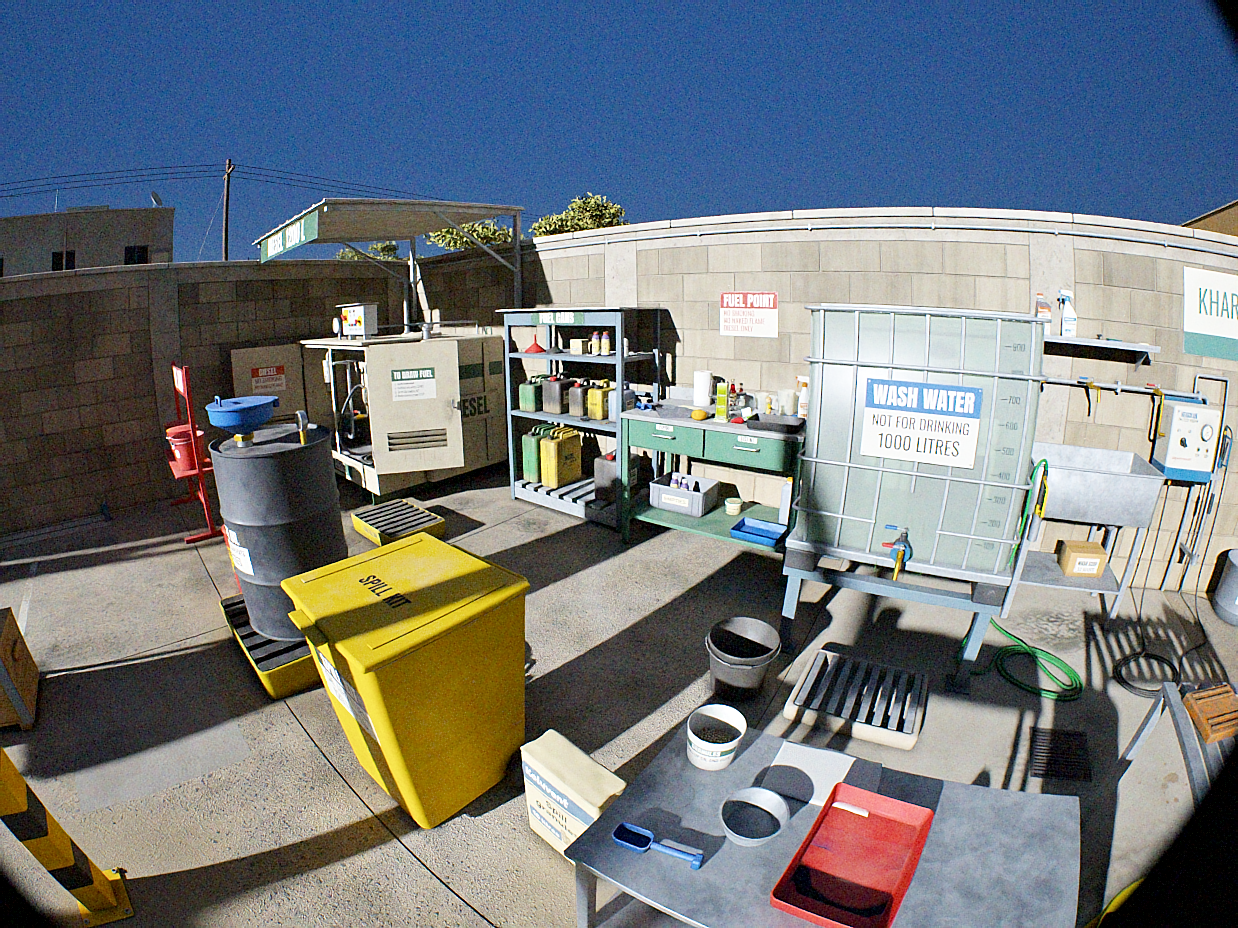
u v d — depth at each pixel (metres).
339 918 0.743
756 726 1.589
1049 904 0.238
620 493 3.418
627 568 2.950
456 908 0.856
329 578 1.259
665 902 0.528
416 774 1.045
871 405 1.692
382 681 0.956
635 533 3.447
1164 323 1.469
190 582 2.418
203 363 3.952
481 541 3.343
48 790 0.686
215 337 4.027
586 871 0.645
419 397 3.794
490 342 4.491
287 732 1.461
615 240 3.827
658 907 0.524
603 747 1.548
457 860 1.031
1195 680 0.753
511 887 0.948
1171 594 1.372
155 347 3.554
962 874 0.406
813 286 2.949
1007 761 1.025
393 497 4.076
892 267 2.603
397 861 0.994
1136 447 1.656
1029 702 1.251
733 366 3.384
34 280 2.523
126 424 3.365
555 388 3.811
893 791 0.662
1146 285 1.528
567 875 0.998
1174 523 1.437
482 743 1.237
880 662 1.809
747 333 3.280
